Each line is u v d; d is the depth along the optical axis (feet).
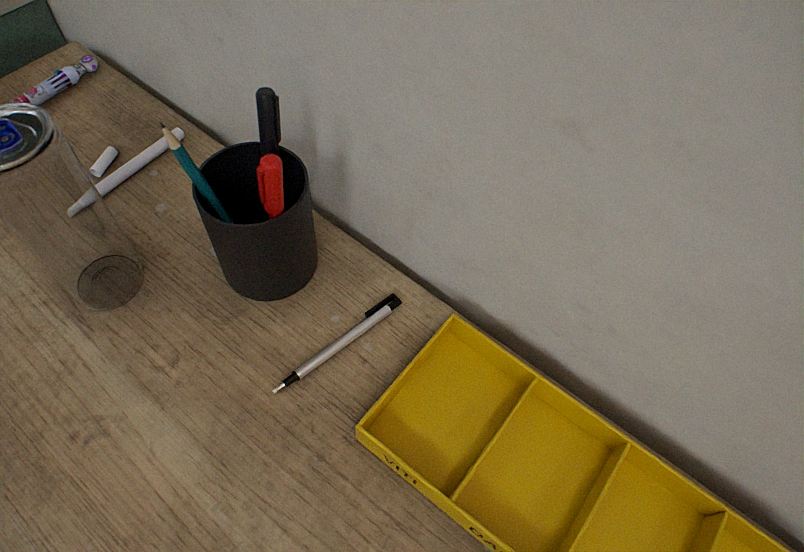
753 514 1.190
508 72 0.839
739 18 0.578
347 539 1.043
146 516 1.033
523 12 0.752
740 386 0.955
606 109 0.769
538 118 0.861
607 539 1.066
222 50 1.358
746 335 0.870
